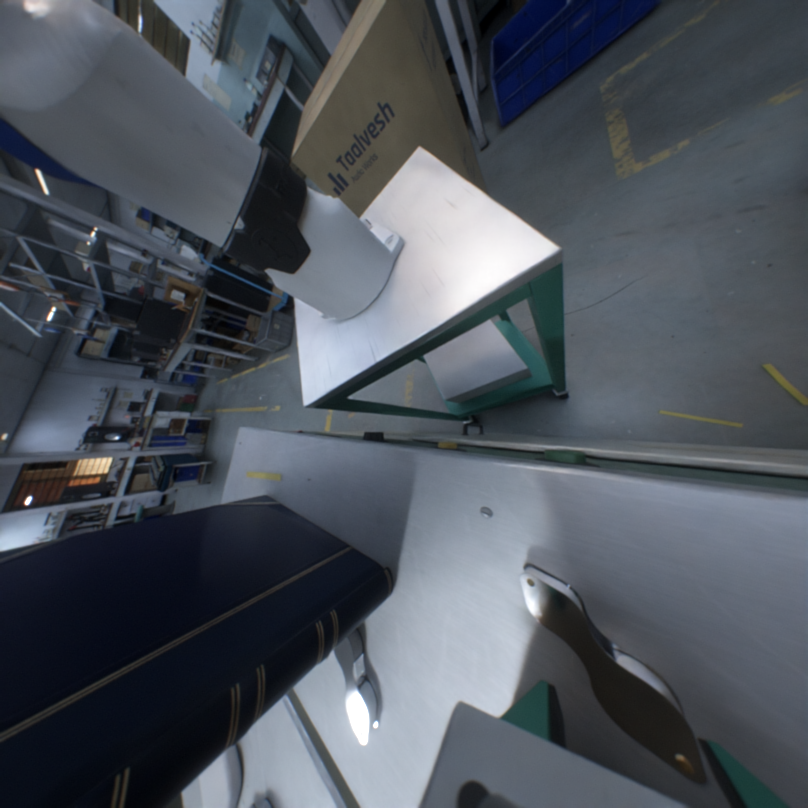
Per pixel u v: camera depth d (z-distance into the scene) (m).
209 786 0.214
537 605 0.095
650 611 0.082
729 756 0.052
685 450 0.255
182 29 2.519
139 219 4.717
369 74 0.515
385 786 0.126
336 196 0.789
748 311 0.538
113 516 4.527
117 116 0.121
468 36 1.151
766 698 0.066
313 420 1.733
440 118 0.585
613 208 0.768
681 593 0.079
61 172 0.143
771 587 0.069
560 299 0.202
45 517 4.341
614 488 0.095
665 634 0.079
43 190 2.775
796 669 0.064
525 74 0.992
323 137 0.628
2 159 2.151
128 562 0.152
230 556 0.163
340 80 0.524
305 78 2.819
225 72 2.820
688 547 0.080
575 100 0.948
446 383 0.667
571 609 0.088
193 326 2.061
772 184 0.559
